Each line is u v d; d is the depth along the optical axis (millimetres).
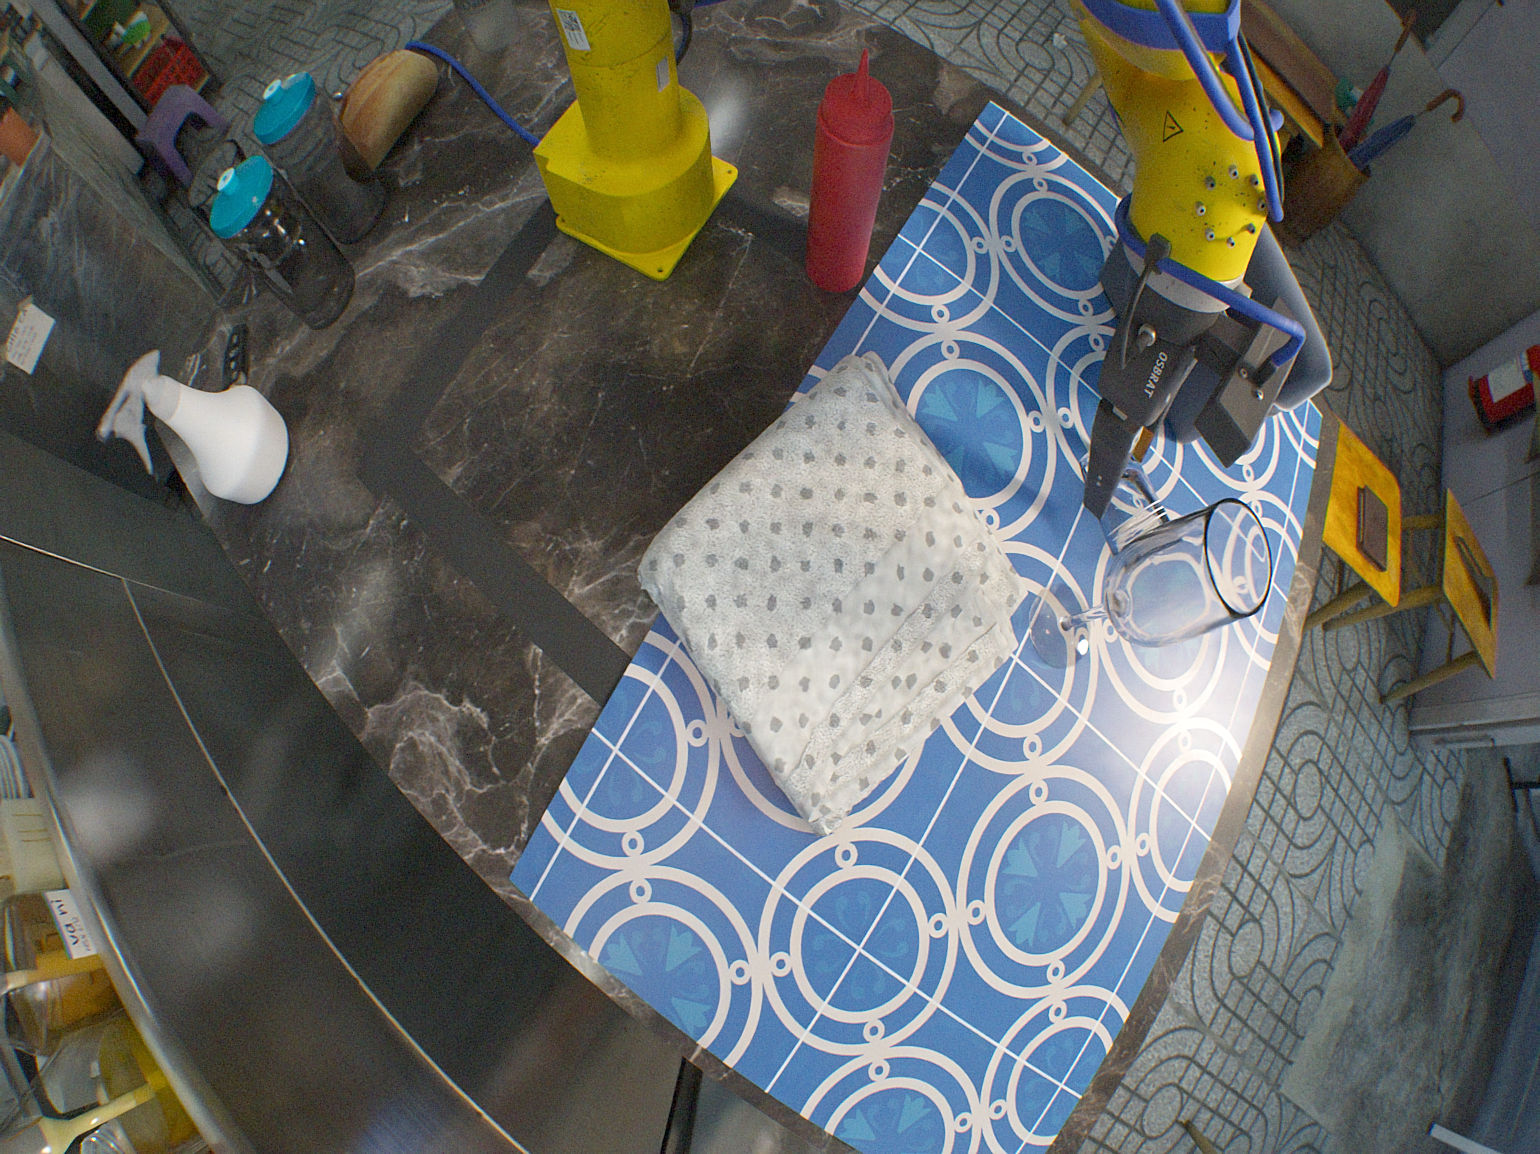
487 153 525
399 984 405
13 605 235
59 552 585
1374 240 1345
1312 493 482
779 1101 412
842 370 455
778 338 492
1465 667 852
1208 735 447
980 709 450
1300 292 357
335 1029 314
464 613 461
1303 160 1155
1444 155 864
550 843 436
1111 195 520
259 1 1611
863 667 430
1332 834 1137
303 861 417
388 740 447
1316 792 1154
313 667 454
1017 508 472
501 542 469
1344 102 993
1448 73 666
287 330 501
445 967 474
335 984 347
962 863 435
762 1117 616
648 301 497
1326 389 1312
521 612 461
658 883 433
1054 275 503
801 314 496
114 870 225
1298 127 878
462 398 486
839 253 448
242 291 511
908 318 493
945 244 505
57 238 556
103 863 219
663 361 489
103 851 224
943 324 493
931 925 429
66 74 803
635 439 480
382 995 379
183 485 1248
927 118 531
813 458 441
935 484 442
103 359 811
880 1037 417
